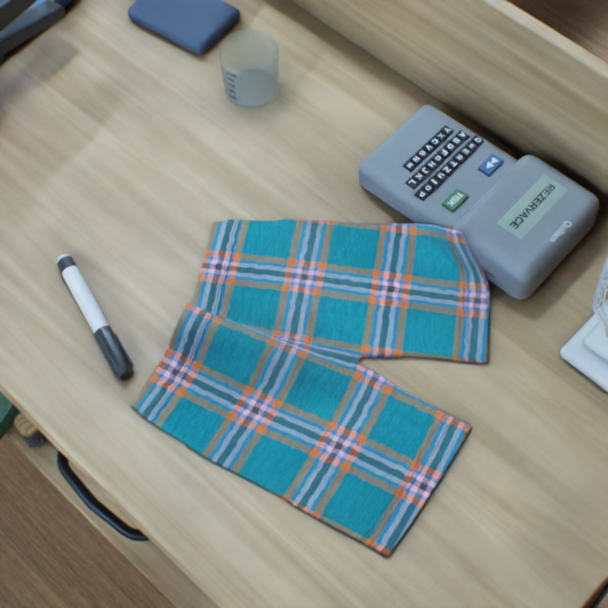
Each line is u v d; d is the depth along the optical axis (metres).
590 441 0.915
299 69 1.128
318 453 0.913
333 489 0.897
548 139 1.016
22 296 1.002
